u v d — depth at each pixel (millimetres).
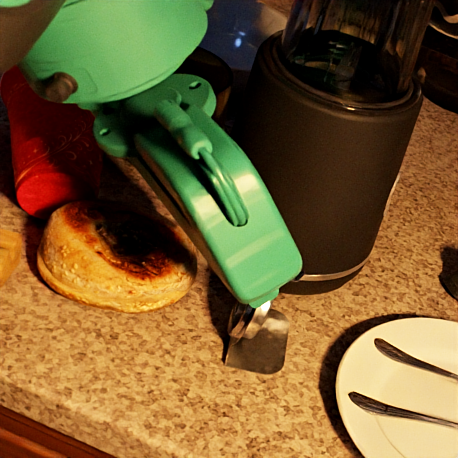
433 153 812
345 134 516
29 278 541
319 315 596
